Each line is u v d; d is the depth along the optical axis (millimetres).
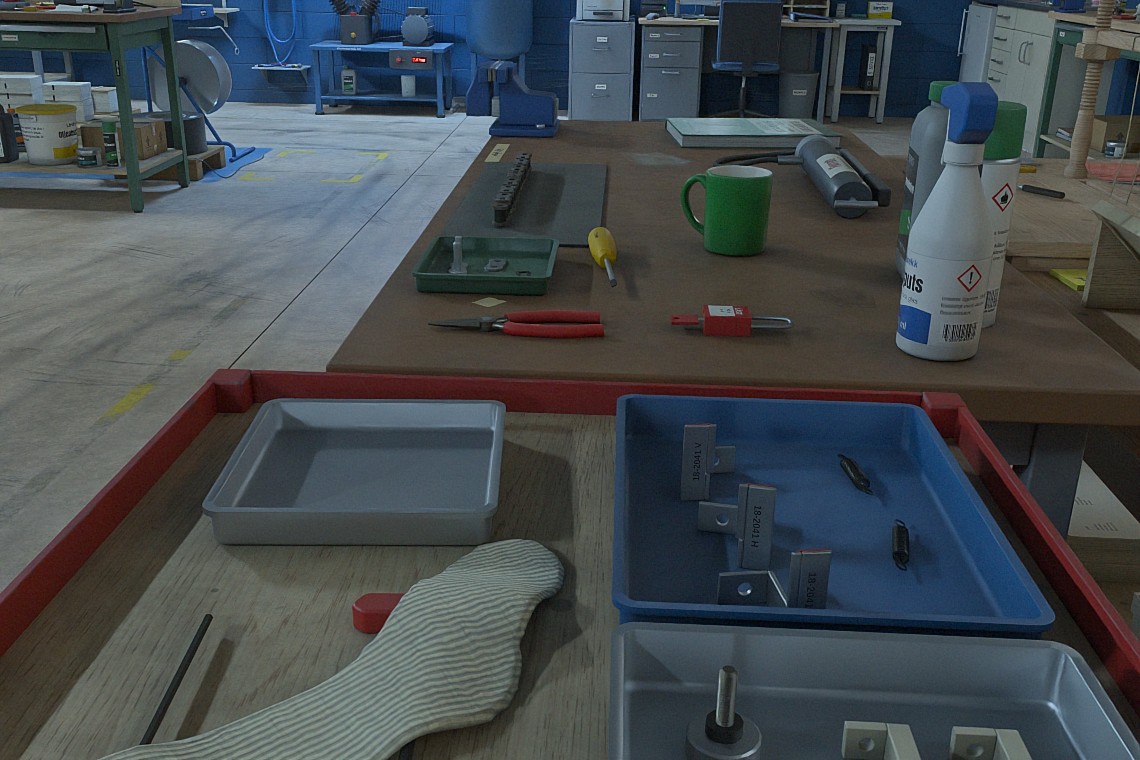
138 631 562
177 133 5772
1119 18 5765
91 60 8930
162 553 633
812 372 975
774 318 1084
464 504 685
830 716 501
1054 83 6609
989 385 953
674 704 507
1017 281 1254
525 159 1723
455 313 1116
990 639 506
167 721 498
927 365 996
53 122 5278
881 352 1026
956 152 958
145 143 5508
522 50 8304
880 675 510
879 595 596
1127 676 523
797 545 644
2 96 6350
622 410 747
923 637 506
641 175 1803
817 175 1645
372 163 6611
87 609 579
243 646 551
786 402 765
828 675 512
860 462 750
